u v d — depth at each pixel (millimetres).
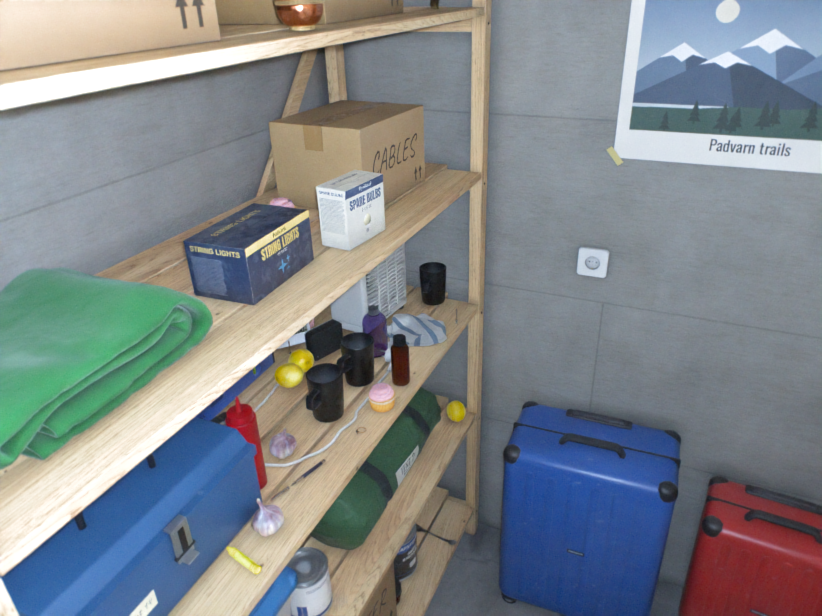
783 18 1312
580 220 1685
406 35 1664
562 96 1566
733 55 1377
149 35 727
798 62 1333
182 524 951
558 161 1641
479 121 1616
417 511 1675
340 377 1346
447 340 1681
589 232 1689
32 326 809
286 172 1434
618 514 1680
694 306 1658
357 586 1474
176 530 941
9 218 1014
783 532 1615
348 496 1507
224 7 1126
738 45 1365
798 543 1583
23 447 680
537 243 1766
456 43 1618
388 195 1461
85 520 931
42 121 1037
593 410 1929
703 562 1706
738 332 1639
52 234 1087
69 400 738
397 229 1311
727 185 1498
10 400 676
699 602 1765
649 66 1455
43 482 669
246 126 1497
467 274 1905
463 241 1862
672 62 1432
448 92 1683
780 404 1676
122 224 1218
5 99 515
